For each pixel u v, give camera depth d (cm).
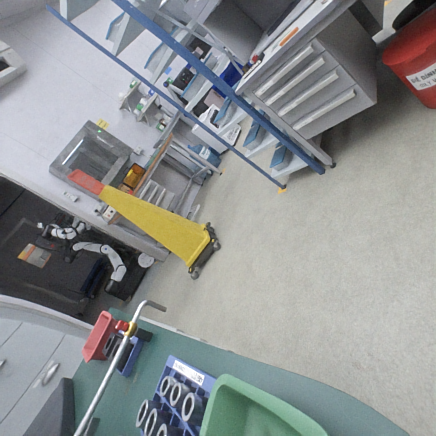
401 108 148.4
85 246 336.8
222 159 373.4
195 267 245.9
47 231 301.8
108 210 288.8
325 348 106.1
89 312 508.7
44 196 273.0
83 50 344.9
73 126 310.7
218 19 150.2
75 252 330.8
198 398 32.1
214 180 348.2
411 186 116.5
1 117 272.2
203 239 226.2
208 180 370.0
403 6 211.6
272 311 141.3
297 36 109.9
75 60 334.8
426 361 81.5
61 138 299.3
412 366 82.9
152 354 53.0
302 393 25.1
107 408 55.6
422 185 112.3
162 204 282.7
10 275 521.4
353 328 101.8
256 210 214.8
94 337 80.5
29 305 250.1
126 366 55.8
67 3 133.8
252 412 27.6
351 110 132.0
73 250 329.9
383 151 142.1
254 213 214.7
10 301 244.7
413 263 97.6
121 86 361.6
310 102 136.1
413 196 113.0
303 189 180.4
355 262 118.5
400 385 83.1
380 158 141.1
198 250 225.3
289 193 191.0
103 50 149.8
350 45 130.8
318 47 112.9
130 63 380.3
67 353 198.2
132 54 386.6
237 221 230.5
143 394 47.2
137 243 312.6
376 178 135.8
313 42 111.9
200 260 229.1
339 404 22.4
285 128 155.0
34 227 564.8
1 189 552.5
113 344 64.4
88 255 609.7
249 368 31.9
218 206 285.3
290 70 125.8
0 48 271.8
